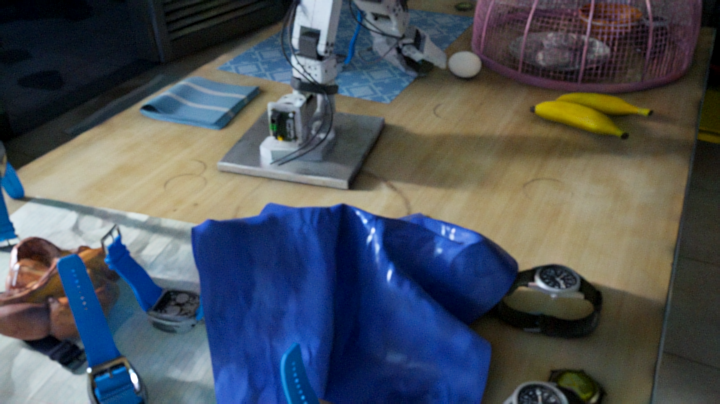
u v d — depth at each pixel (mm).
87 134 940
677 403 1426
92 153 893
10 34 3493
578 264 674
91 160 877
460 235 610
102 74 3022
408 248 601
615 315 612
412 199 781
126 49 3282
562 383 540
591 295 560
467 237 602
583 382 541
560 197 777
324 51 818
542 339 589
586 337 590
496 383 549
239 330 529
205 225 539
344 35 1253
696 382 1472
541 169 831
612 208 756
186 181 828
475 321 610
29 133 2549
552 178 813
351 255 602
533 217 745
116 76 2987
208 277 530
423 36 1024
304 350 519
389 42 1001
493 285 574
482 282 573
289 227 571
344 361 568
